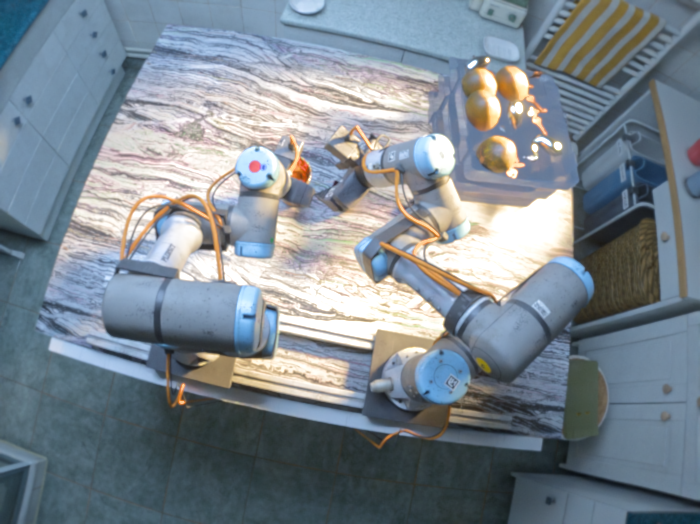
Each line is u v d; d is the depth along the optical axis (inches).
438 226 23.27
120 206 35.80
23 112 49.76
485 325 18.33
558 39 52.18
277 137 39.67
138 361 32.21
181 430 61.38
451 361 25.77
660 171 63.85
